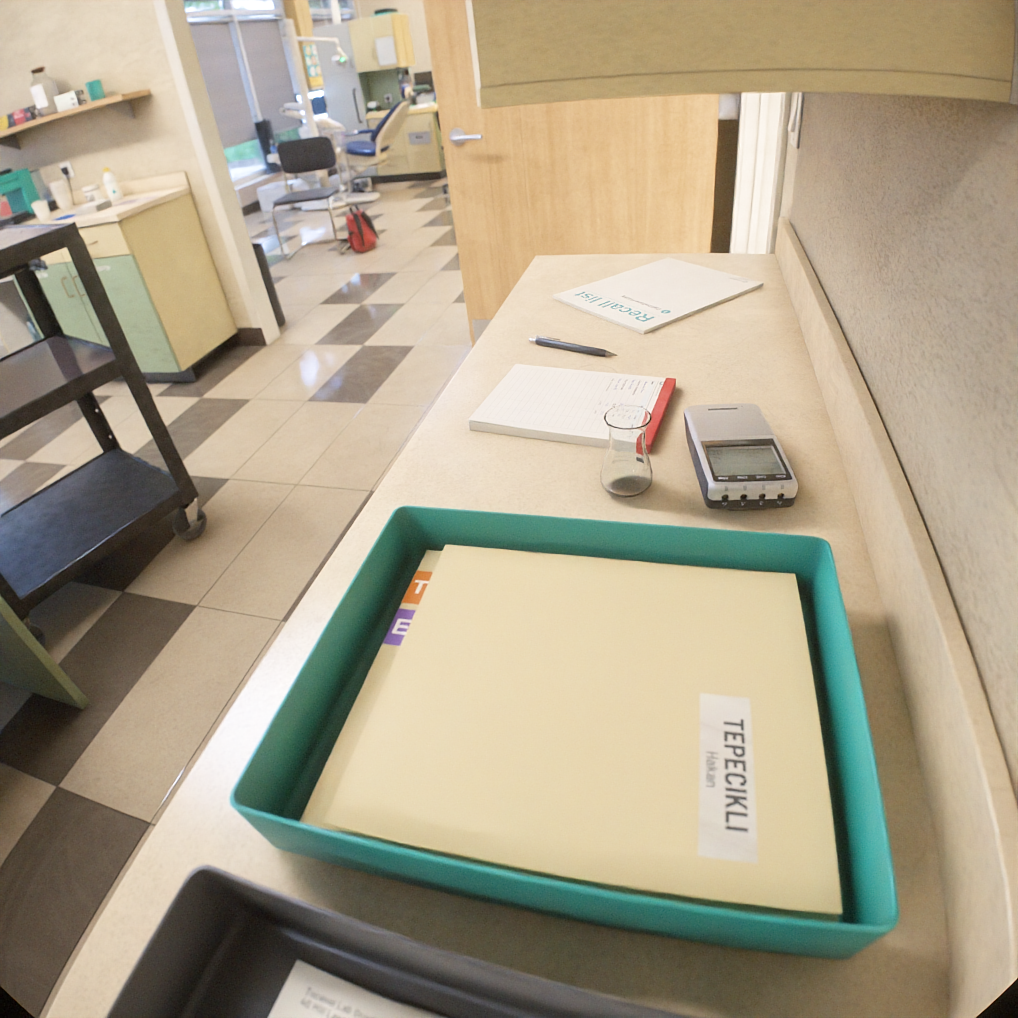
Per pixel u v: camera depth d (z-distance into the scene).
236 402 2.859
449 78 2.132
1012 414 0.306
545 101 0.345
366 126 6.906
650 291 0.991
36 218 2.954
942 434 0.398
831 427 0.639
